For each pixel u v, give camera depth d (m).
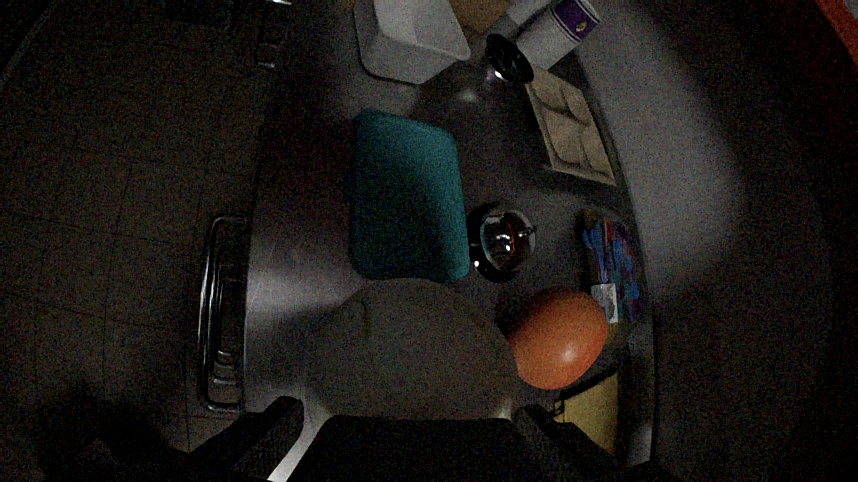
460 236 0.299
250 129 1.266
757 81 0.233
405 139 0.313
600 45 0.519
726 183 0.294
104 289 0.815
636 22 0.436
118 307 0.820
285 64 0.292
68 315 0.714
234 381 0.382
